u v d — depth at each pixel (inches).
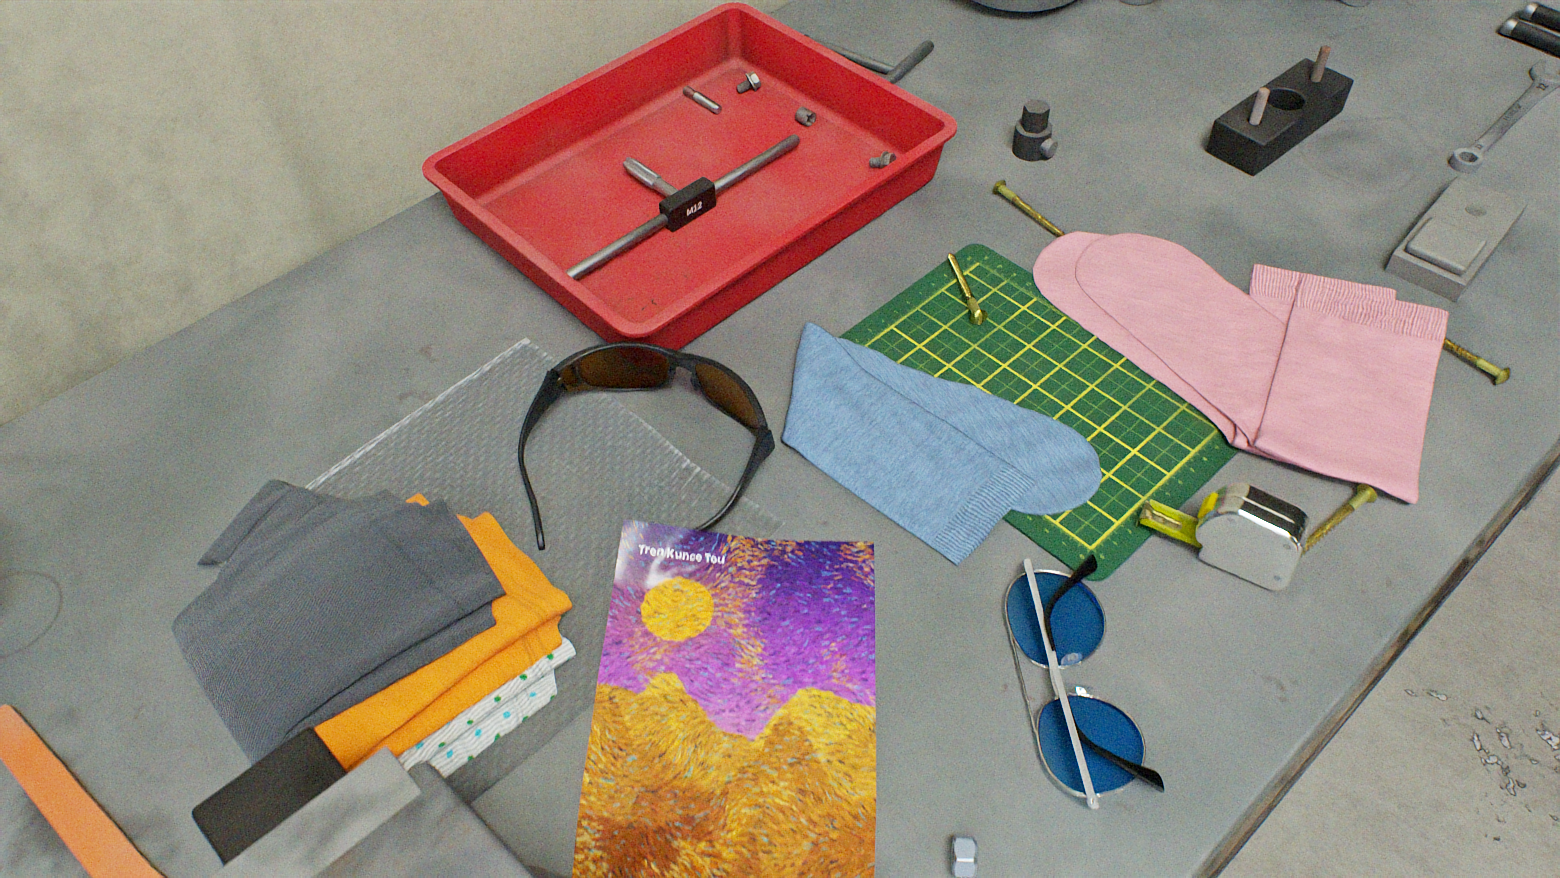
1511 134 36.87
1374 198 35.14
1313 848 57.03
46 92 28.20
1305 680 25.28
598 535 28.18
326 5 31.81
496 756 24.69
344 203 35.57
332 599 25.37
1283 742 24.41
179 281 33.23
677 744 24.73
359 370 31.89
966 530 27.78
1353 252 33.68
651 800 23.97
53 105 28.46
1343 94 36.99
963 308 32.55
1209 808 23.57
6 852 23.73
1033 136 36.09
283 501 28.68
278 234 34.59
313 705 23.63
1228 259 33.65
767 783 24.13
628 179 36.49
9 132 28.11
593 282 33.59
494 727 24.81
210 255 33.46
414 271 34.34
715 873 22.91
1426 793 58.59
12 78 27.53
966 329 32.03
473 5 34.93
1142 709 24.97
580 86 36.63
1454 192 34.23
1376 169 35.98
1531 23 40.69
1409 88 38.54
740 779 24.20
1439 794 58.53
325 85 33.06
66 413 31.21
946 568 27.34
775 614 26.67
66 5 27.48
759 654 26.01
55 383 32.34
